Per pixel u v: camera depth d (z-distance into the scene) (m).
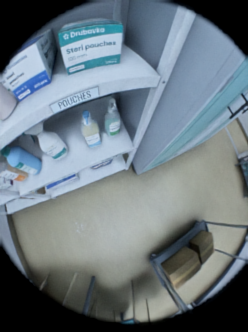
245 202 1.111
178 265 0.550
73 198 0.868
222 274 0.665
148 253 0.796
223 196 1.078
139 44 0.265
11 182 0.360
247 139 1.626
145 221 0.896
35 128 0.252
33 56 0.077
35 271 0.486
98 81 0.155
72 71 0.152
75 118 0.553
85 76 0.157
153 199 0.968
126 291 0.614
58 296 0.430
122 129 0.567
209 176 1.131
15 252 0.427
